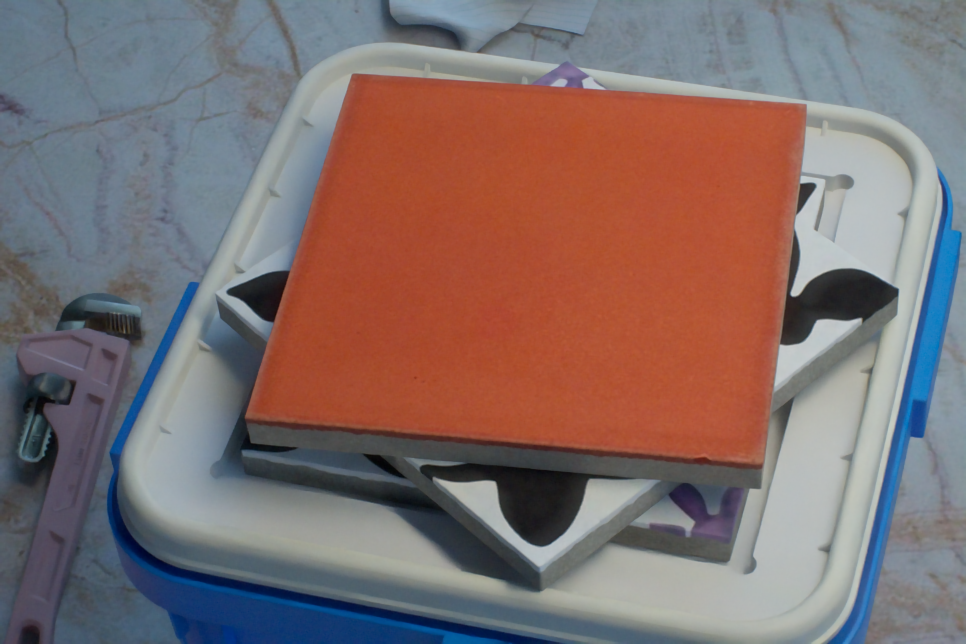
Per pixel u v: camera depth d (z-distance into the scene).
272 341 1.008
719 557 0.980
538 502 0.965
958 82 1.605
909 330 1.051
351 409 0.981
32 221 1.570
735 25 1.653
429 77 1.167
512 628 0.964
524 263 1.028
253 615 0.998
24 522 1.408
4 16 1.708
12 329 1.509
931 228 1.090
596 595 0.964
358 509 1.000
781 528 0.980
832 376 1.031
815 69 1.620
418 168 1.070
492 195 1.056
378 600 0.976
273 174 1.122
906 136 1.110
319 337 1.008
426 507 1.008
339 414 0.980
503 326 1.006
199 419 1.036
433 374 0.991
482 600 0.960
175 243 1.549
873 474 0.989
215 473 1.024
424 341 1.003
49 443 1.422
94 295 1.497
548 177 1.061
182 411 1.039
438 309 1.014
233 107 1.629
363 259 1.036
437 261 1.032
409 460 0.985
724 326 0.998
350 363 0.998
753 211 1.040
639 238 1.034
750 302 1.006
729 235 1.031
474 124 1.086
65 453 1.413
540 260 1.029
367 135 1.086
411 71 1.171
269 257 1.063
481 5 1.664
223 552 0.984
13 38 1.691
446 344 1.001
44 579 1.362
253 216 1.105
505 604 0.958
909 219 1.076
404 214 1.052
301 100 1.149
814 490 0.992
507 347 0.998
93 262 1.543
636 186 1.054
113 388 1.446
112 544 1.394
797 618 0.941
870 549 0.998
